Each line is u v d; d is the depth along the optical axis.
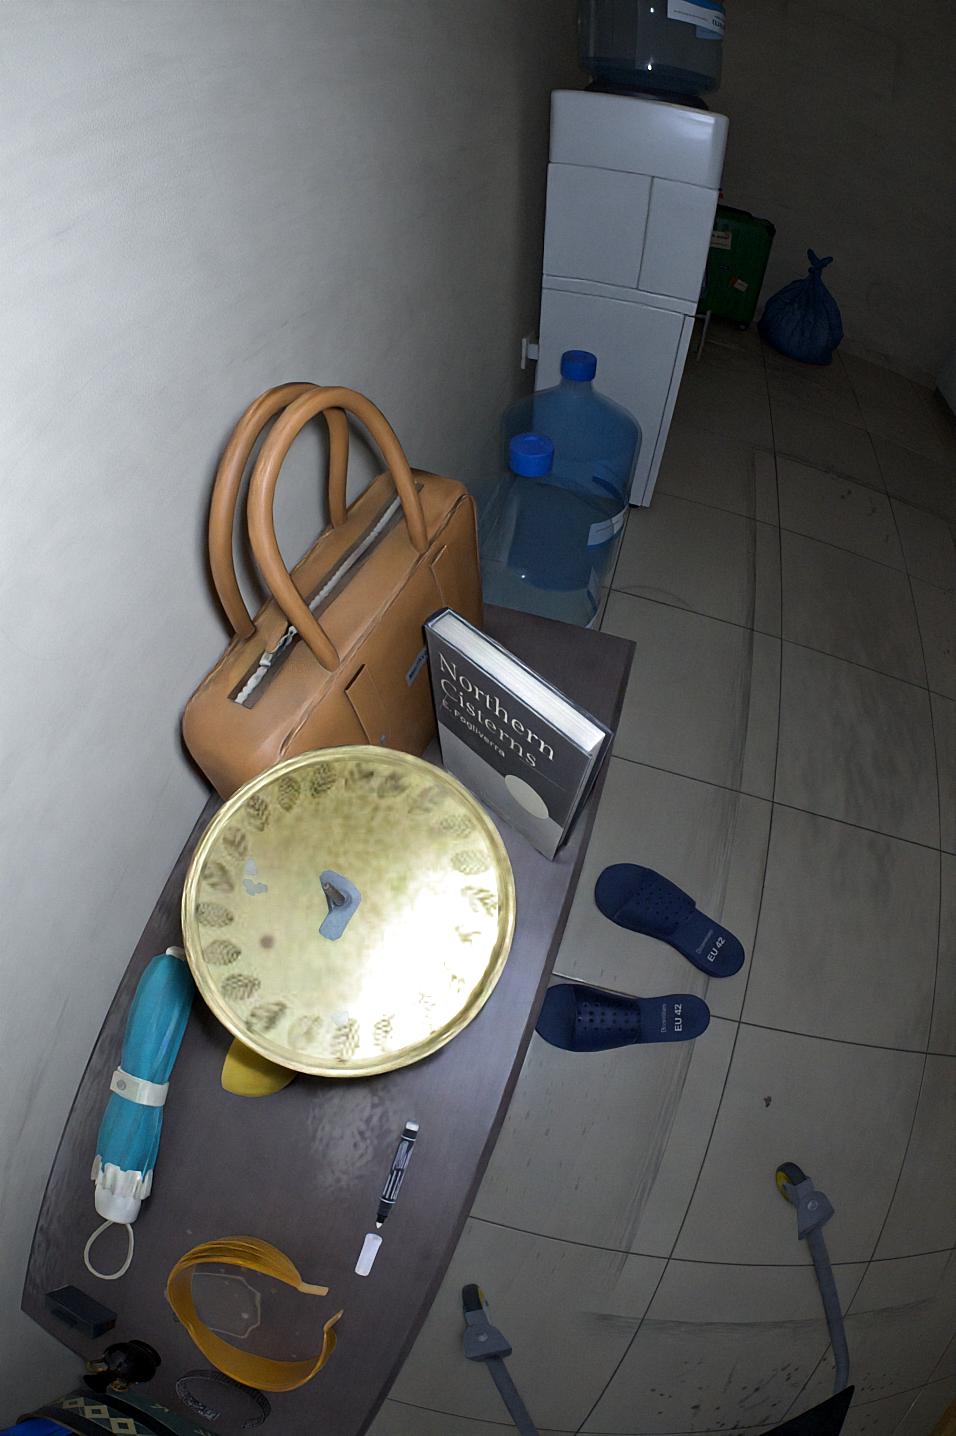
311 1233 0.326
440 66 0.391
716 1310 0.548
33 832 0.325
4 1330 0.200
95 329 0.250
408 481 0.337
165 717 0.444
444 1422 0.449
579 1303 0.581
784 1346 0.478
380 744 0.386
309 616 0.293
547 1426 0.438
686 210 0.724
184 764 0.487
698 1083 0.753
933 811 0.955
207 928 0.195
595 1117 0.737
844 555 1.310
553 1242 0.639
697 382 1.746
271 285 0.377
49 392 0.241
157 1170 0.342
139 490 0.342
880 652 1.152
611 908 0.879
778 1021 0.791
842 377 1.883
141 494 0.345
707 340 1.956
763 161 1.443
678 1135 0.714
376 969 0.189
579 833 0.489
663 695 1.099
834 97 0.986
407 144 0.437
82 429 0.275
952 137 0.814
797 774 1.008
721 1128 0.713
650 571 1.264
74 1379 0.267
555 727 0.314
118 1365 0.193
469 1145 0.365
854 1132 0.679
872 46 0.608
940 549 1.347
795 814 0.968
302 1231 0.327
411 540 0.375
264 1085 0.360
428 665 0.421
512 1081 0.393
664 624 1.187
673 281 0.856
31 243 0.175
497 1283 0.606
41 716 0.314
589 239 0.836
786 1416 0.362
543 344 1.065
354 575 0.365
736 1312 0.539
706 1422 0.399
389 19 0.269
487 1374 0.512
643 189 0.716
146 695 0.414
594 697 0.556
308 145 0.319
